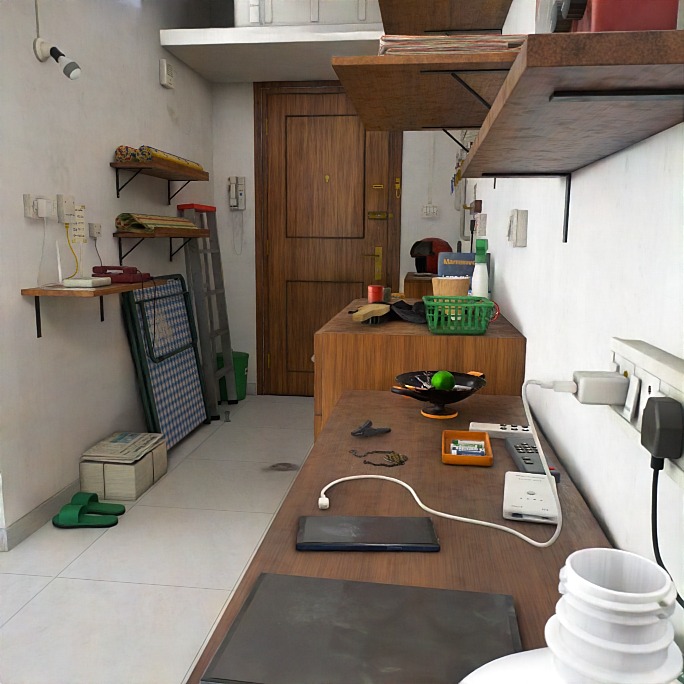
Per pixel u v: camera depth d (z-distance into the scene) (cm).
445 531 75.8
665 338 62.4
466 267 216.4
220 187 451.4
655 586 16.9
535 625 57.5
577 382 64.4
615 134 66.6
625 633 15.6
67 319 270.4
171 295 359.0
